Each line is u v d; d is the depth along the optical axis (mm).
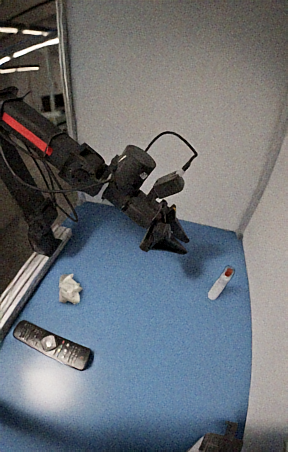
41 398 272
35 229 431
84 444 212
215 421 231
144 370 324
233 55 278
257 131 381
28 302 432
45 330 367
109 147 568
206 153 479
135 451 203
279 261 330
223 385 283
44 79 6556
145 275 496
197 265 515
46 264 496
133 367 329
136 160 278
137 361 338
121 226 640
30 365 321
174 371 318
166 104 426
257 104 336
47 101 4247
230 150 446
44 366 323
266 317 321
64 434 223
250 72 290
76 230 628
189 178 550
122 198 334
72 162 309
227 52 279
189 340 365
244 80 310
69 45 365
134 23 292
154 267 515
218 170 498
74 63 404
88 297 449
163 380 307
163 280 483
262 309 348
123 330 389
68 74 425
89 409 265
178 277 488
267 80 283
